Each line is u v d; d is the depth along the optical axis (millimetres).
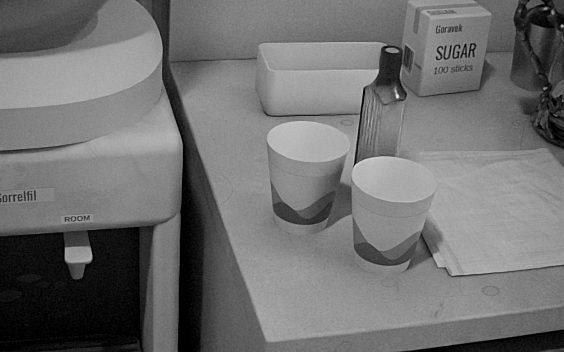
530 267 892
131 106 913
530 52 1048
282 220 913
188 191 1136
